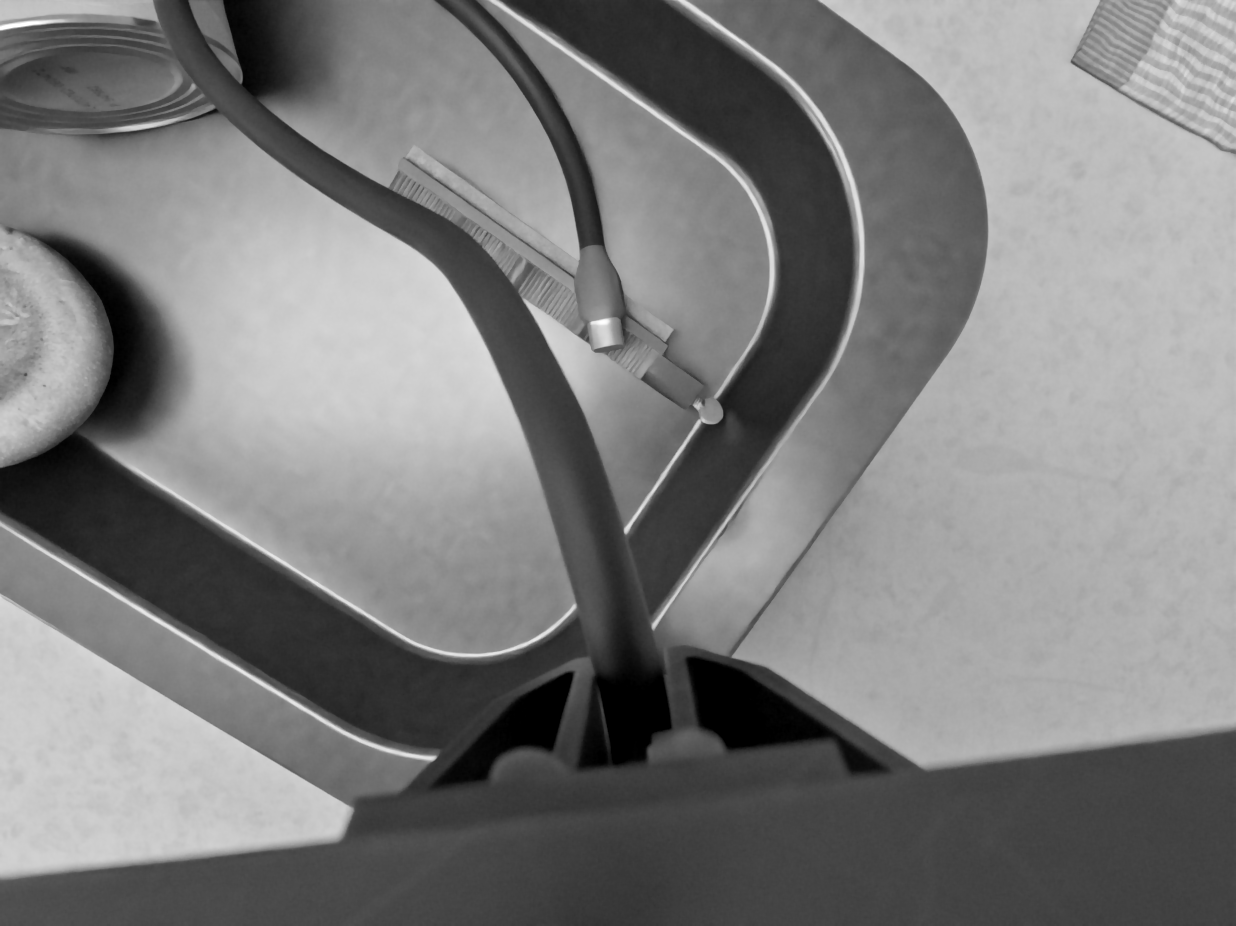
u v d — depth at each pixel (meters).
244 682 0.239
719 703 0.092
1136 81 0.247
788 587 0.276
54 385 0.227
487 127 0.252
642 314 0.246
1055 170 0.255
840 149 0.216
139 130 0.252
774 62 0.213
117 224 0.257
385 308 0.261
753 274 0.259
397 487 0.270
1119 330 0.263
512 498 0.270
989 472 0.270
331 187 0.160
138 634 0.237
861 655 0.280
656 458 0.268
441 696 0.264
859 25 0.249
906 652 0.280
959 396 0.266
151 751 0.285
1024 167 0.255
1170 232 0.258
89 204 0.256
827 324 0.231
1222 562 0.275
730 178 0.255
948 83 0.251
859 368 0.225
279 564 0.273
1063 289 0.261
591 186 0.240
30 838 0.290
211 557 0.262
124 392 0.265
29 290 0.228
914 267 0.221
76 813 0.289
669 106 0.248
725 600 0.235
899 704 0.283
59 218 0.256
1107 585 0.276
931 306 0.223
